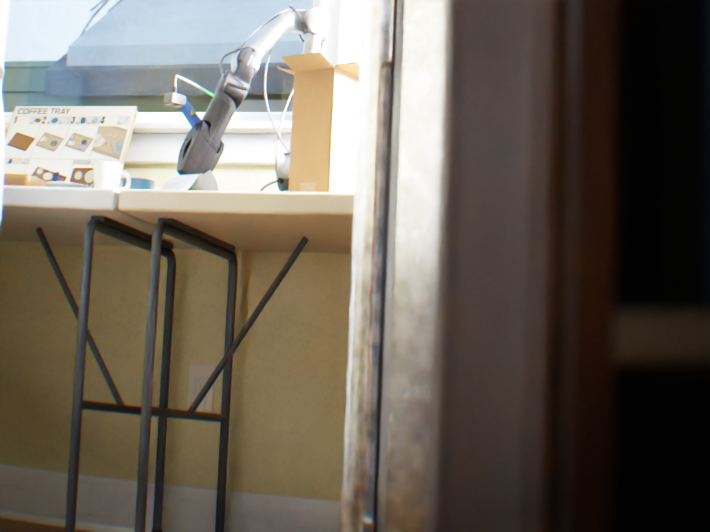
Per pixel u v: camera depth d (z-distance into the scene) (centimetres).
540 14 95.4
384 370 184.0
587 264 53.8
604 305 53.2
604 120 55.1
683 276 88.1
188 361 362.2
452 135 96.1
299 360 353.6
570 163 94.5
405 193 187.5
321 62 316.0
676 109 90.9
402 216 186.8
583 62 55.9
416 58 191.7
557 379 91.1
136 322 369.1
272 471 348.3
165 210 308.0
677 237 88.8
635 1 67.7
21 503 364.2
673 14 92.5
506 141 94.6
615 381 53.6
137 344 367.5
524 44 95.6
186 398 359.8
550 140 93.2
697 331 51.9
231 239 344.8
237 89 339.6
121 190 312.2
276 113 378.9
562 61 96.4
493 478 89.2
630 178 62.3
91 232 316.5
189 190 307.7
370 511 179.5
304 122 318.0
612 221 54.0
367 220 188.7
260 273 362.5
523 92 94.8
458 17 98.1
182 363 362.5
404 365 181.6
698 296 87.5
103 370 334.4
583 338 53.2
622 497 57.2
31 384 373.5
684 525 80.6
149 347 304.9
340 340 351.9
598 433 52.1
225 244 349.1
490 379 91.0
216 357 360.2
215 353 360.6
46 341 375.4
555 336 91.9
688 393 81.3
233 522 346.4
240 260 365.0
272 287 327.3
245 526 345.2
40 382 372.9
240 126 369.6
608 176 54.5
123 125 376.0
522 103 94.7
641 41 71.7
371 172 190.0
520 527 87.2
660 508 84.8
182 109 335.0
